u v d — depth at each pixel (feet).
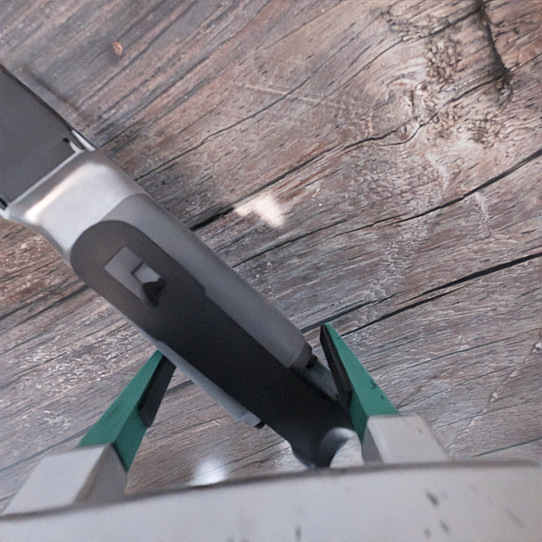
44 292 0.562
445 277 0.537
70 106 0.458
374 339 0.583
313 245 0.522
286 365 0.253
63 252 0.251
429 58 0.429
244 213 0.506
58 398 0.643
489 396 0.621
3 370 0.620
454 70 0.434
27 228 0.522
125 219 0.253
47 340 0.597
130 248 0.211
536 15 0.414
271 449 0.685
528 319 0.561
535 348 0.581
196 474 0.713
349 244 0.520
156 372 0.247
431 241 0.516
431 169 0.477
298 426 0.233
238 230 0.516
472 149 0.467
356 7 0.412
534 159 0.471
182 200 0.500
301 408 0.234
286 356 0.253
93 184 0.265
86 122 0.464
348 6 0.412
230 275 0.268
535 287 0.540
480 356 0.590
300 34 0.422
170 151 0.475
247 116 0.456
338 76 0.437
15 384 0.632
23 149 0.261
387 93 0.443
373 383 0.221
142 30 0.425
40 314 0.577
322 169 0.480
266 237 0.519
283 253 0.528
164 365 0.256
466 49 0.426
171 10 0.417
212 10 0.416
